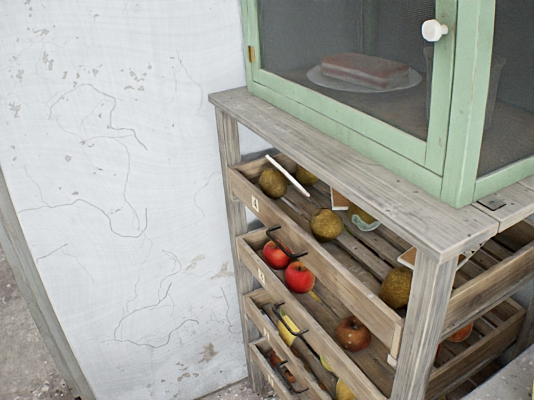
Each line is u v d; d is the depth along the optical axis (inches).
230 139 42.52
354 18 25.31
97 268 44.74
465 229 20.89
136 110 40.06
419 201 23.33
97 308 46.66
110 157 40.74
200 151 44.98
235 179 42.30
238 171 42.51
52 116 36.50
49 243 41.11
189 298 52.11
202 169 45.96
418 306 22.76
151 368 53.84
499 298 29.81
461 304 27.31
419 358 23.91
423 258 21.44
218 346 57.68
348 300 29.40
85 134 38.66
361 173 26.34
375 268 32.89
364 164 27.31
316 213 34.98
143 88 39.50
